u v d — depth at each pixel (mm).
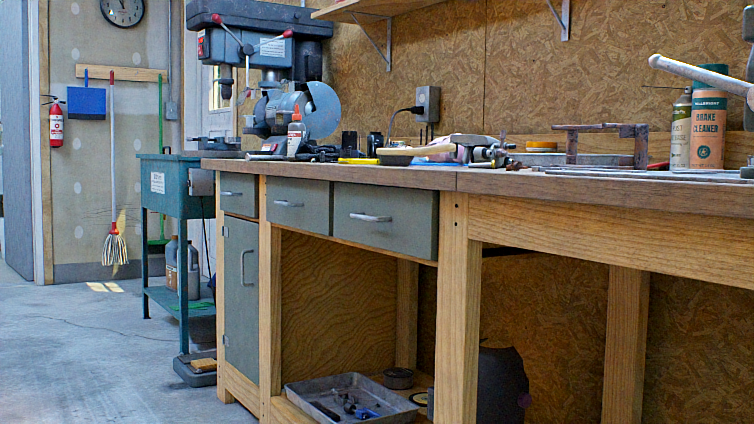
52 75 4397
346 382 2152
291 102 2219
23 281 4595
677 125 1390
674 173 975
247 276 2186
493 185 1088
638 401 1550
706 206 774
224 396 2429
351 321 2283
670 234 872
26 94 4464
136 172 4743
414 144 2351
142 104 4725
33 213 4472
